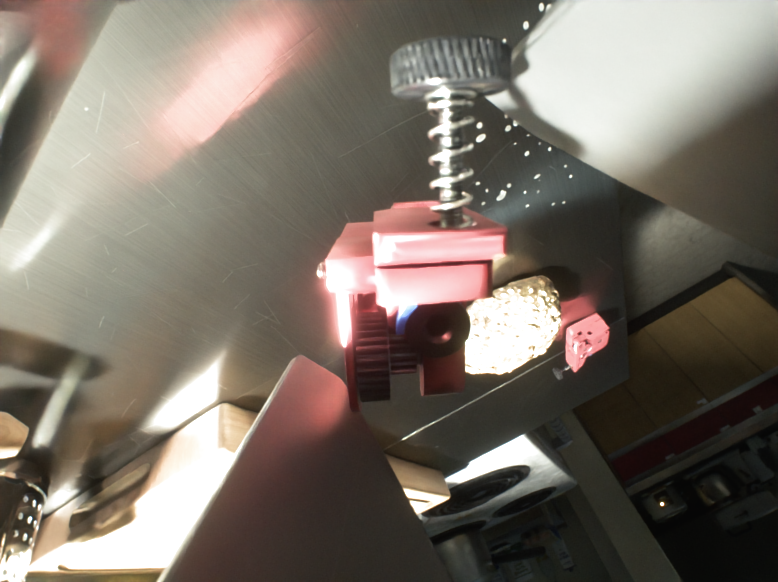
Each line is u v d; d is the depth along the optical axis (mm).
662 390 2292
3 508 243
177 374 260
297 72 155
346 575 51
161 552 375
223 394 291
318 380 79
